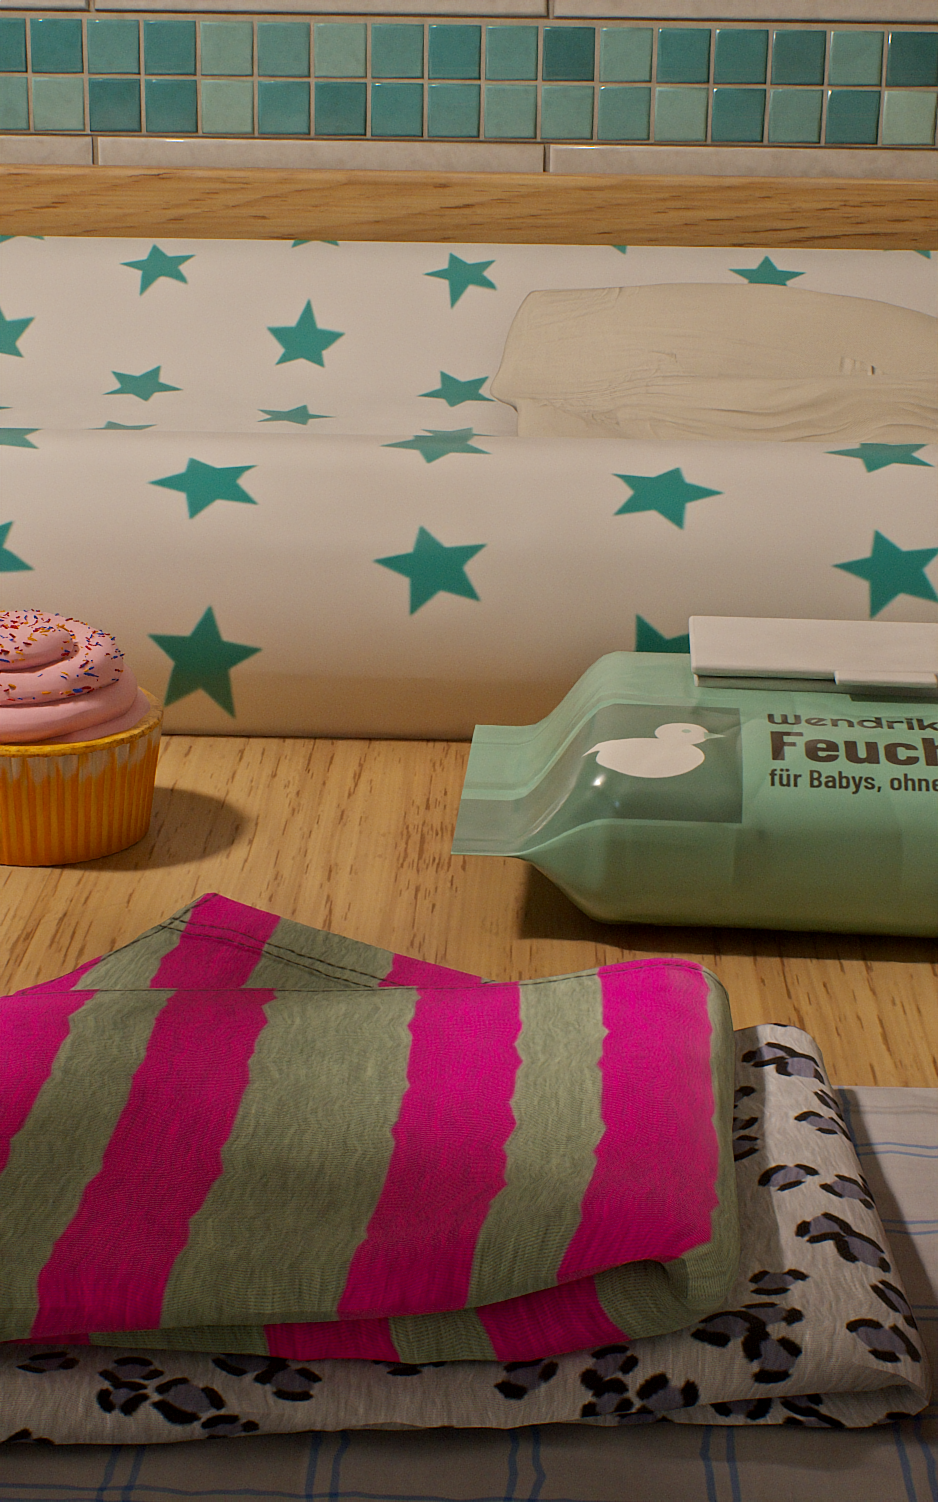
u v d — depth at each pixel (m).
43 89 1.198
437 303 1.106
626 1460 0.422
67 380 1.078
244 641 0.747
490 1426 0.421
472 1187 0.450
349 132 1.199
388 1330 0.430
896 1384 0.429
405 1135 0.473
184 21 1.187
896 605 0.741
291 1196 0.451
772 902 0.610
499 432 1.020
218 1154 0.465
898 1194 0.506
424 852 0.675
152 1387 0.421
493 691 0.750
